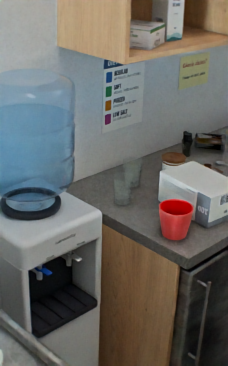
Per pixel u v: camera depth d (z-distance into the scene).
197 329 1.891
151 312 1.884
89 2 1.668
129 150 2.295
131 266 1.889
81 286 1.917
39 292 1.850
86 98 2.031
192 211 1.744
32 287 1.818
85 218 1.706
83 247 1.841
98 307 1.898
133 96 2.196
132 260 1.876
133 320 1.968
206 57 2.436
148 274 1.838
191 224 1.867
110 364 2.158
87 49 1.736
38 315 1.780
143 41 1.734
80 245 1.726
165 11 1.829
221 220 1.877
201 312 1.867
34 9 1.739
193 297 1.790
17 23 1.714
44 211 1.681
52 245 1.637
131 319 1.975
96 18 1.667
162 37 1.828
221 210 1.855
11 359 1.218
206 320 1.915
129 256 1.881
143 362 2.000
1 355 1.142
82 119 2.053
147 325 1.920
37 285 1.832
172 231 1.754
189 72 2.389
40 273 1.710
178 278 1.762
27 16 1.730
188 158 2.350
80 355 1.920
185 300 1.782
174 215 1.719
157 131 2.378
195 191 1.846
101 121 2.125
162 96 2.323
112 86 2.097
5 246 1.618
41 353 1.208
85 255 1.846
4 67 1.740
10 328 1.280
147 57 1.700
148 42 1.729
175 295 1.786
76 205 1.765
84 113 2.050
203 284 1.762
